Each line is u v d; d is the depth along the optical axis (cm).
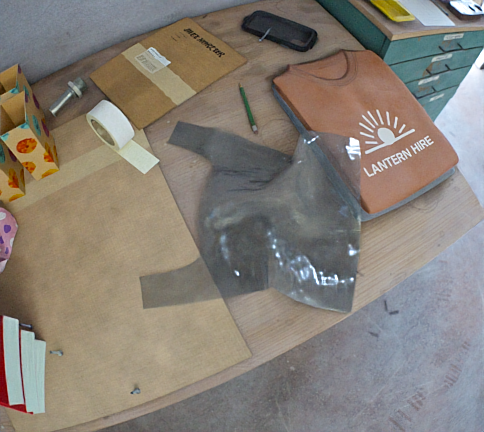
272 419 118.4
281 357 127.5
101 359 50.7
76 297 54.0
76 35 67.3
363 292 57.0
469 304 136.4
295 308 55.8
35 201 59.7
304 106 65.5
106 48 75.0
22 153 52.7
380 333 131.6
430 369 125.7
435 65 90.6
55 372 49.0
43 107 68.3
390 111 66.9
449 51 80.2
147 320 53.5
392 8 71.8
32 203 59.5
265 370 125.5
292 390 122.9
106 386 49.1
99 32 70.3
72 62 73.7
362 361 127.4
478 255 145.2
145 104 67.8
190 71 71.6
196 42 75.1
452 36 77.8
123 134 58.8
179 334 53.0
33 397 41.6
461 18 74.7
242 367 52.1
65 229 58.1
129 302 54.4
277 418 118.6
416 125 66.2
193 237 59.3
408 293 138.0
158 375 50.5
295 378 124.7
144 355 51.5
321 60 72.6
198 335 53.1
